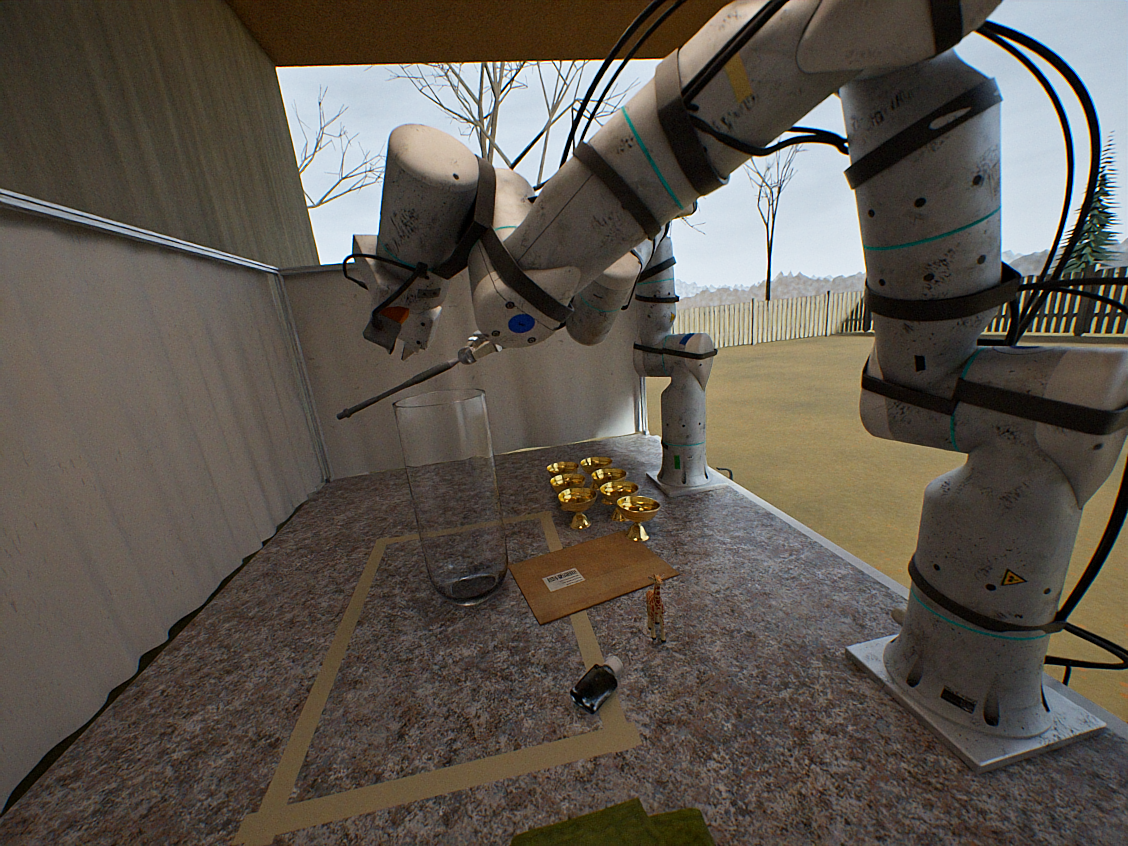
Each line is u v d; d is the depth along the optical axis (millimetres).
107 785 534
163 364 896
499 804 470
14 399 607
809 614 702
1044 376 390
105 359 762
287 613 846
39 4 792
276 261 1619
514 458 1670
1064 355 391
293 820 474
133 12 1037
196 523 936
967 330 413
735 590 779
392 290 520
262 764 542
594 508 1169
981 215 365
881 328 463
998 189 363
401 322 572
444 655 696
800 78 306
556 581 854
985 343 488
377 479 1590
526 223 416
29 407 632
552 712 575
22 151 726
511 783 491
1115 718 492
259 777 526
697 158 342
